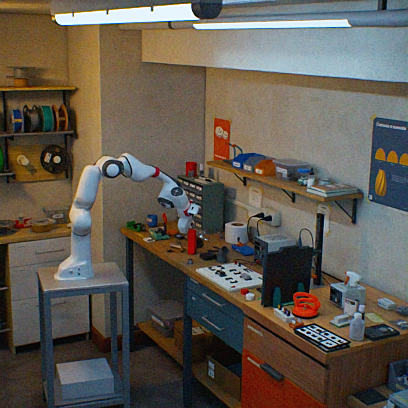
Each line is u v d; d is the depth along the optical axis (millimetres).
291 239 3932
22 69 4629
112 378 3980
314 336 2844
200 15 1824
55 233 4750
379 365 2891
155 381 4461
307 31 3009
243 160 4228
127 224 4667
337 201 3699
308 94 3826
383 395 2829
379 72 2649
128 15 2216
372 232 3483
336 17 2594
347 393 2831
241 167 4111
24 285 4717
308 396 2855
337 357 2760
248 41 3422
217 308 3682
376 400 2786
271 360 3075
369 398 2801
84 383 3930
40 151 4961
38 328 4832
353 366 2815
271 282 3159
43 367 4134
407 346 2953
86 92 4672
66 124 4829
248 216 4491
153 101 4651
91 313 5039
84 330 5011
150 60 4434
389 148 3317
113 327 4223
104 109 4492
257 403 3217
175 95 4722
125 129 4593
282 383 3016
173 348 4486
